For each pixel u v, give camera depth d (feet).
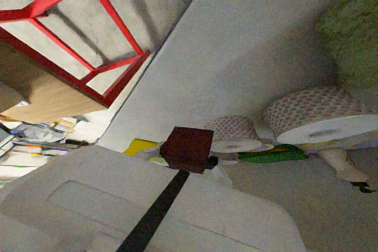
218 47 0.340
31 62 0.782
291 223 0.266
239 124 0.637
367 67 0.316
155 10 1.923
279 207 0.296
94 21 2.069
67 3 1.861
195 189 0.294
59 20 2.063
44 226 0.173
